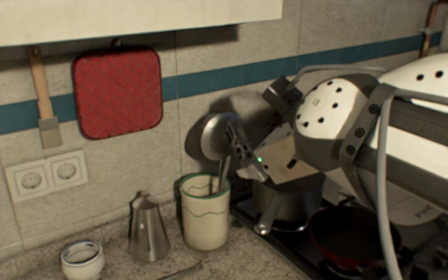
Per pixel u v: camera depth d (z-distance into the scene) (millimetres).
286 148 533
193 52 930
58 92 783
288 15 1061
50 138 773
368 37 1293
